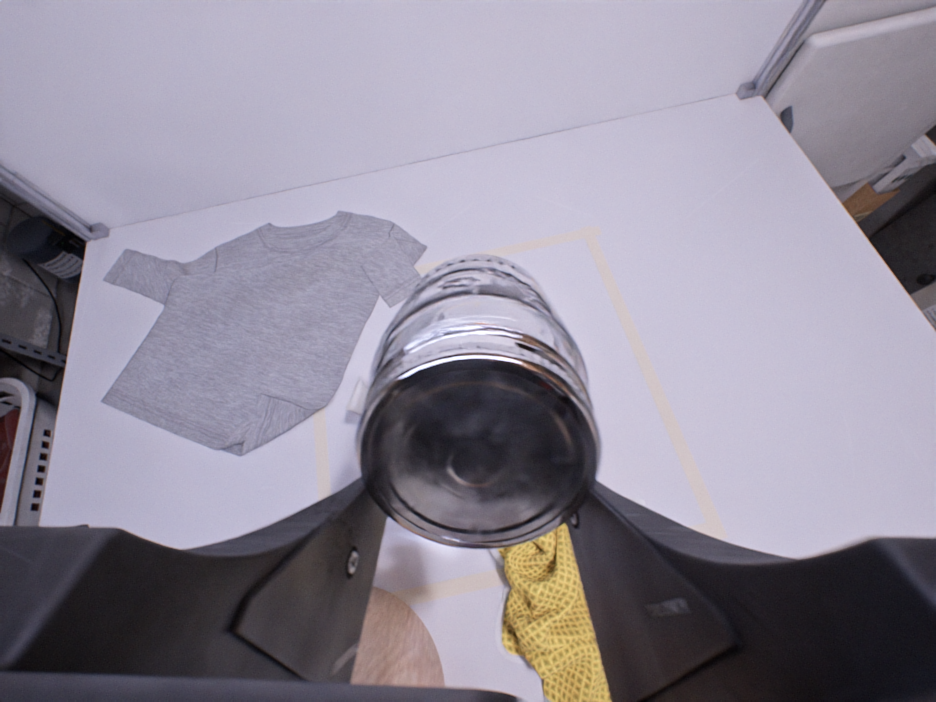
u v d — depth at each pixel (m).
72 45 0.444
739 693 0.054
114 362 0.584
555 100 0.630
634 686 0.086
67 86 0.478
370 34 0.493
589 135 0.677
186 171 0.611
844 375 0.501
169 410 0.547
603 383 0.519
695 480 0.469
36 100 0.485
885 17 0.689
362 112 0.583
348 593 0.103
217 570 0.054
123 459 0.529
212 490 0.506
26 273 1.503
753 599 0.050
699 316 0.543
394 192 0.663
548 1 0.500
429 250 0.615
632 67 0.605
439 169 0.674
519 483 0.112
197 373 0.565
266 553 0.066
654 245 0.589
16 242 1.193
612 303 0.560
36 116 0.501
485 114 0.627
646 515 0.090
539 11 0.509
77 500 0.514
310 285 0.603
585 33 0.545
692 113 0.678
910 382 0.492
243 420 0.534
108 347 0.594
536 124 0.663
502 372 0.096
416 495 0.117
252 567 0.062
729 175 0.626
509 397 0.100
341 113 0.578
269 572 0.067
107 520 0.502
